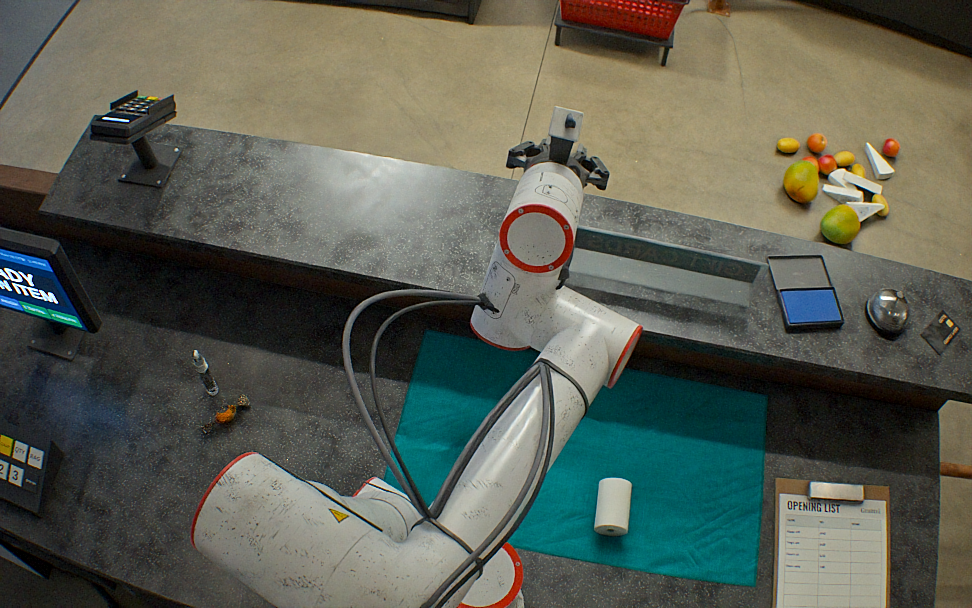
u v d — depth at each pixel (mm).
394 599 718
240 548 732
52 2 3457
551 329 973
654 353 1538
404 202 1492
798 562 1337
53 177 1535
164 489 1358
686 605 1300
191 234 1436
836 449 1458
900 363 1363
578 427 1464
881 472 1435
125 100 1430
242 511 739
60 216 1449
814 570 1329
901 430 1482
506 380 1507
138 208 1462
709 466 1434
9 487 1295
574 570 1328
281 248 1428
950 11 3343
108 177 1500
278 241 1435
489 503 804
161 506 1341
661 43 3195
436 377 1503
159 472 1373
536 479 852
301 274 1557
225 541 737
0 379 1440
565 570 1328
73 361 1475
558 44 3320
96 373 1466
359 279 1414
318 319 1555
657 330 1377
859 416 1496
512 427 863
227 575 1287
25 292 1298
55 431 1395
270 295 1577
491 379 1506
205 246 1428
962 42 3462
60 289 1255
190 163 1523
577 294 996
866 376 1351
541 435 818
